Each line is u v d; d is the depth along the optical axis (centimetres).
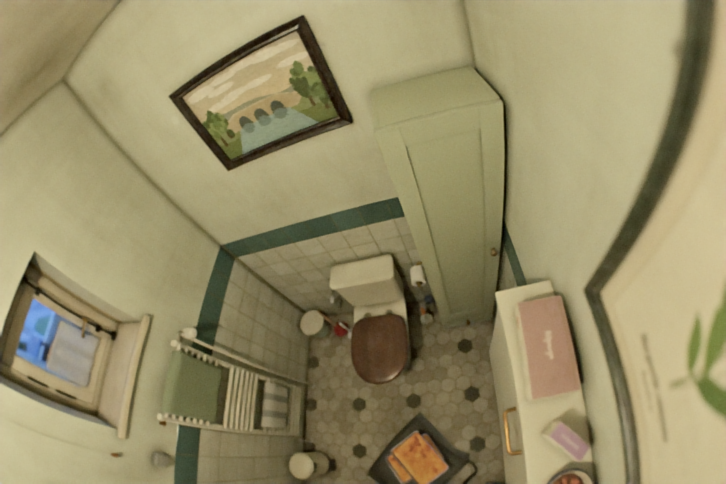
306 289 206.1
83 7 29.9
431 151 77.3
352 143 107.6
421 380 189.1
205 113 90.3
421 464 144.3
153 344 99.3
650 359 23.0
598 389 38.6
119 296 88.3
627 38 16.2
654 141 18.8
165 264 117.0
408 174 83.3
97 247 81.4
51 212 60.8
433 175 84.6
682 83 10.9
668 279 19.9
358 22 69.7
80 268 72.1
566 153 41.4
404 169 81.7
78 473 39.9
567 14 24.2
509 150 75.1
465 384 177.0
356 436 178.0
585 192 38.2
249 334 166.9
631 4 12.8
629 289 28.5
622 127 23.8
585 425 41.1
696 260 15.1
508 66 53.5
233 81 81.8
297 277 191.6
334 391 204.3
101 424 61.5
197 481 90.2
